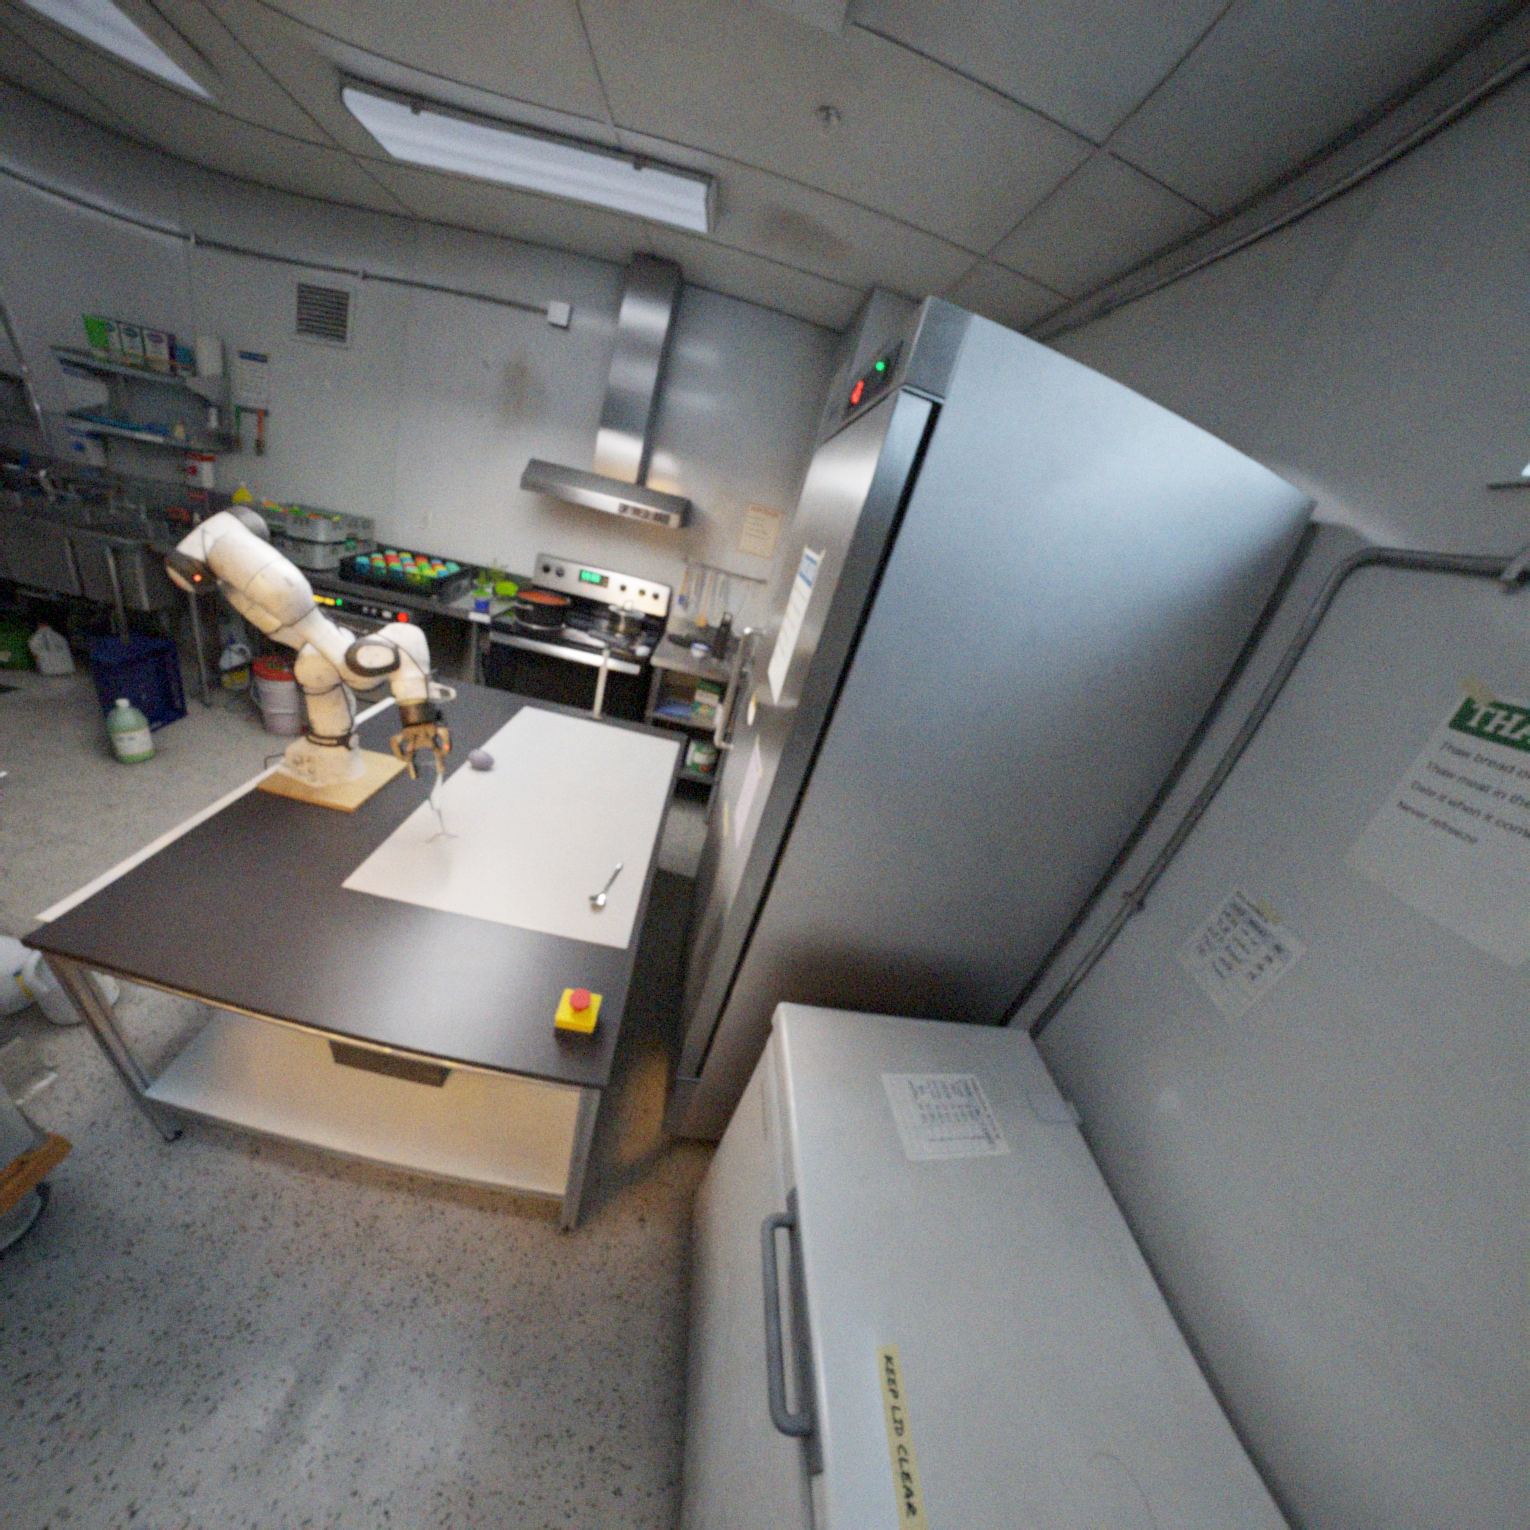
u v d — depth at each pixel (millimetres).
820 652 771
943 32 768
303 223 2026
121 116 1713
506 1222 1142
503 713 1963
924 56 819
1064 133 885
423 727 1149
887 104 959
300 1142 984
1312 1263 518
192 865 949
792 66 922
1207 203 920
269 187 1937
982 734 843
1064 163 965
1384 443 628
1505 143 561
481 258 2182
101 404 2186
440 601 2396
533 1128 1173
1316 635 708
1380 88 663
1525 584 473
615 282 2281
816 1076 838
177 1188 950
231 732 2463
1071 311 1522
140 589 2170
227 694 2750
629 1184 1308
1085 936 1059
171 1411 716
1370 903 574
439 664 2754
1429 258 599
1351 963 579
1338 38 631
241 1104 986
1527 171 538
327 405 2411
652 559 2900
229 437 2403
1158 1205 733
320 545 2303
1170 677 813
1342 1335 477
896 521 703
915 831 923
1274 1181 588
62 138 1844
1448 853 502
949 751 854
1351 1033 557
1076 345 1474
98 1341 752
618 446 2432
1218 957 768
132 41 1237
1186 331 1037
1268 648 787
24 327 2100
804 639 867
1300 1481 481
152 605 2247
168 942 794
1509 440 501
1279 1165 589
